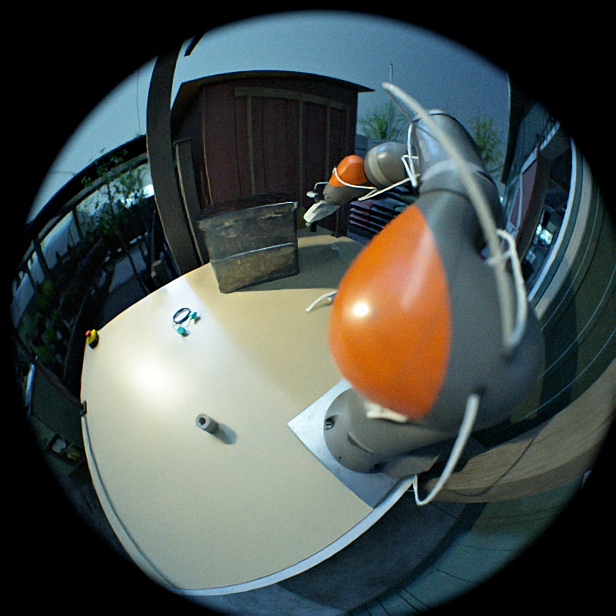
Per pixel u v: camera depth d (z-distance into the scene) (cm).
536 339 7.9
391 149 32.9
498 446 20.6
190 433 38.9
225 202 72.9
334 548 21.4
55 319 57.7
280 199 67.8
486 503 44.8
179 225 82.3
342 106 94.6
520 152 115.7
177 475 29.5
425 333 10.6
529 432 14.4
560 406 34.6
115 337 57.9
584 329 21.3
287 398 49.3
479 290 9.6
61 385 43.6
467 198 13.2
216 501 27.4
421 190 20.6
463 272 10.4
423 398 11.1
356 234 319.4
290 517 27.4
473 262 10.6
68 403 45.2
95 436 25.2
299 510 28.9
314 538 23.5
